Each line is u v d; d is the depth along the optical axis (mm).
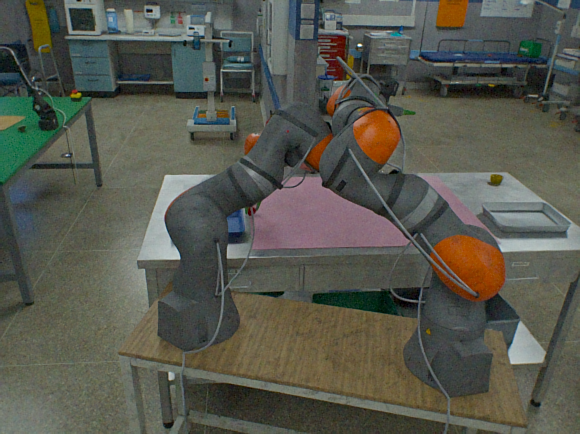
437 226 1196
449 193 2342
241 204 1445
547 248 1903
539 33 8337
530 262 1932
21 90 7335
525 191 2400
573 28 7422
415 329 1462
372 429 2180
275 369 1417
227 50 7462
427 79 8601
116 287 3075
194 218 1338
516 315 2277
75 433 2116
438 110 7283
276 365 1431
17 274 2785
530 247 1906
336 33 7421
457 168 5137
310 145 1417
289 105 1421
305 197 2252
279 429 2002
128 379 1510
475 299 1221
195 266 1375
